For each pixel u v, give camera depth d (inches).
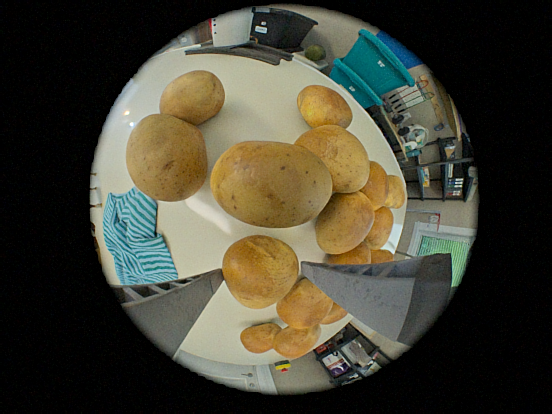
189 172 2.06
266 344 2.51
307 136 3.05
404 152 25.59
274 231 4.72
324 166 1.99
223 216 4.07
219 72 3.24
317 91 2.89
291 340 2.36
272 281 2.39
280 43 8.90
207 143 3.73
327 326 6.81
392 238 9.42
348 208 3.36
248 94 4.10
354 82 12.34
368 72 8.04
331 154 2.86
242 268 2.21
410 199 40.97
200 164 2.46
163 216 3.07
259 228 4.53
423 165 20.04
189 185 2.24
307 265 2.96
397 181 5.56
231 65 3.39
